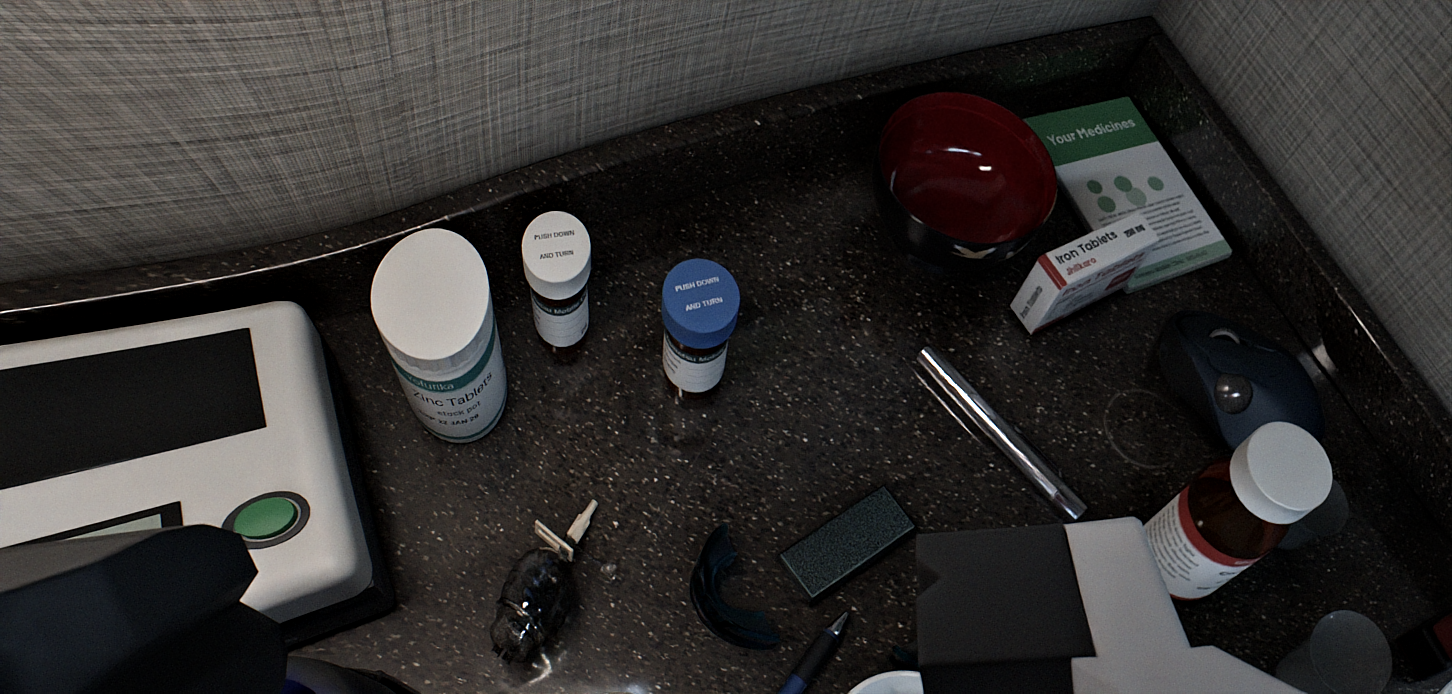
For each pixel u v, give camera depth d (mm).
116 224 315
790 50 585
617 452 482
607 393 496
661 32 492
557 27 428
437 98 387
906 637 521
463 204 438
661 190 566
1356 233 765
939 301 656
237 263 346
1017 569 60
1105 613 57
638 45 486
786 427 552
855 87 641
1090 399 675
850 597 517
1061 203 755
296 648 324
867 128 673
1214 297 780
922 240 605
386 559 360
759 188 627
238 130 314
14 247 305
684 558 474
